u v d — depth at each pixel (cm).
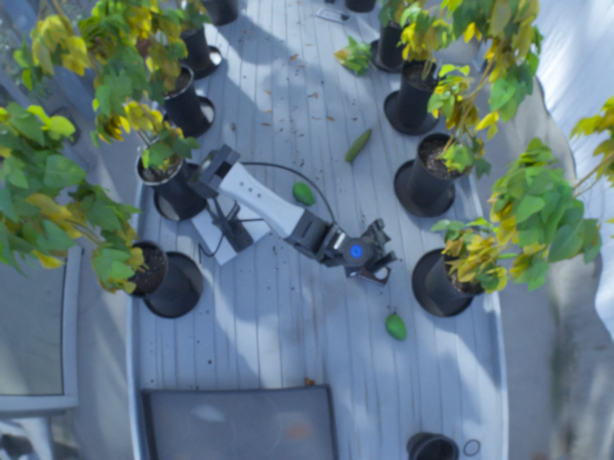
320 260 73.6
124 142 219.2
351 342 100.7
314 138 124.7
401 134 124.9
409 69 109.3
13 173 33.1
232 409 94.1
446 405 92.4
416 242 110.5
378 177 118.6
